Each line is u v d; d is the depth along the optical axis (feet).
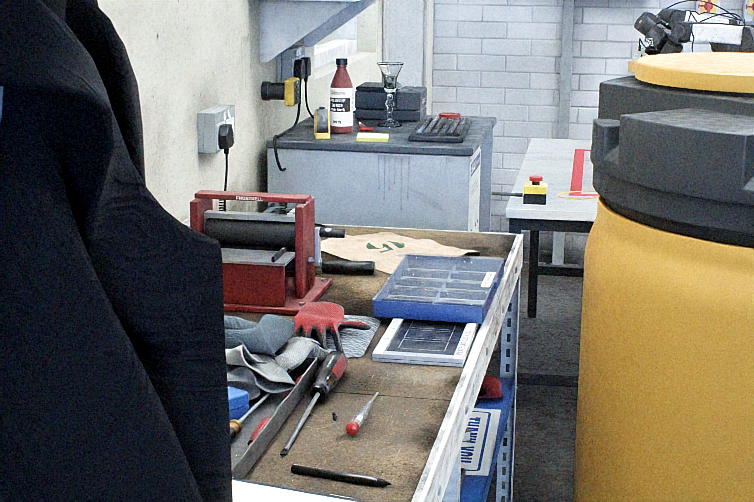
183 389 2.010
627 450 8.504
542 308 18.092
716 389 7.894
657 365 8.175
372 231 10.261
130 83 2.073
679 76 8.718
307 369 6.688
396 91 11.727
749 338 7.714
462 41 19.910
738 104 8.328
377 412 6.397
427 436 6.099
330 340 7.405
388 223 10.616
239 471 5.531
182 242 1.957
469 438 9.157
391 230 10.302
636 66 9.251
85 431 1.815
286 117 11.609
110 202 1.859
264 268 7.987
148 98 8.234
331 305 7.743
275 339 6.795
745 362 7.755
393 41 18.994
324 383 6.544
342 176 10.597
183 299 1.959
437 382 6.833
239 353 6.390
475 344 7.464
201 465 2.050
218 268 1.986
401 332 7.613
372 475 5.655
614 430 8.613
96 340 1.806
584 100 19.777
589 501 9.031
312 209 8.334
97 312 1.802
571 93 19.789
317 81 12.696
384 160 10.502
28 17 1.782
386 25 15.835
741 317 7.717
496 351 16.212
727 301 7.761
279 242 8.249
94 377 1.812
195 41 9.067
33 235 1.776
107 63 2.084
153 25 8.252
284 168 10.631
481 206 12.272
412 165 10.470
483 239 10.031
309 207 8.251
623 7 19.362
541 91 19.864
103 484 1.833
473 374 7.078
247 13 10.259
